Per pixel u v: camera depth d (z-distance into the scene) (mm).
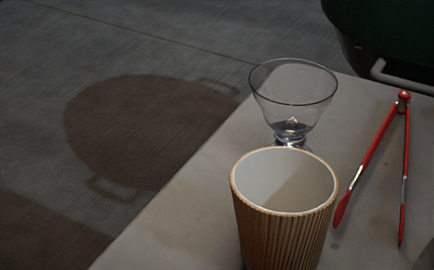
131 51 2642
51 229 1851
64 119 2281
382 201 827
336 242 775
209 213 824
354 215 809
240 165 731
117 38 2735
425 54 1167
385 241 772
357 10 1257
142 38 2725
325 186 720
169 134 2184
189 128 2206
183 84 2427
